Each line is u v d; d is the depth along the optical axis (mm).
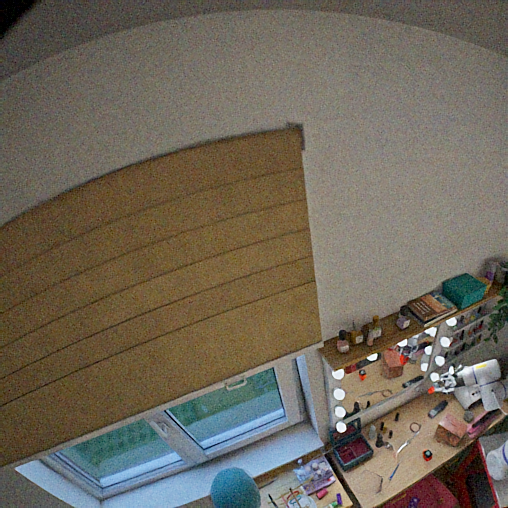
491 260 1434
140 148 507
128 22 293
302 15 463
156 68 413
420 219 1037
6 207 386
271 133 571
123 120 449
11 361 490
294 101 607
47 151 386
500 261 1427
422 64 661
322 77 592
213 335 784
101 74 358
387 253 1061
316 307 908
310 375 1255
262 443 1583
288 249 753
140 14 282
